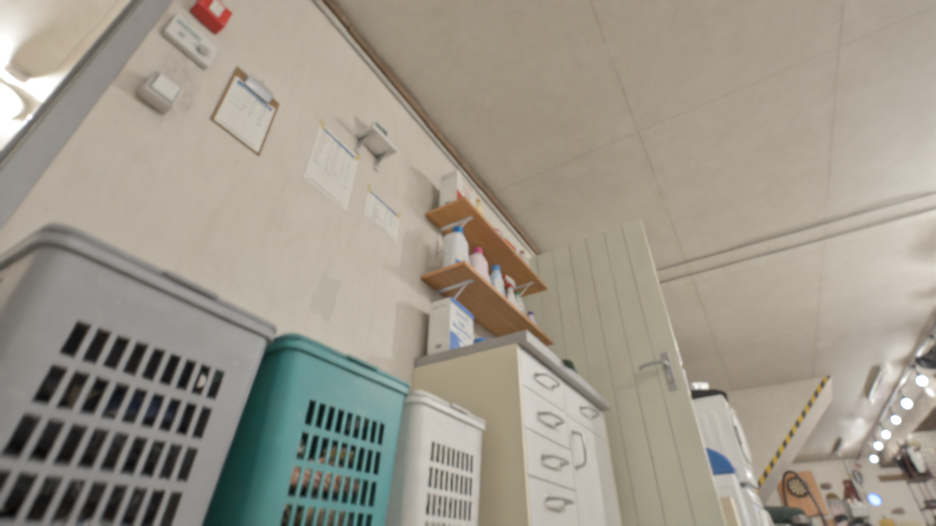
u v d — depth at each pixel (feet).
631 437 7.297
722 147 8.893
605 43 7.123
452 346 5.763
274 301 4.205
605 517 5.910
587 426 6.387
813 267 12.468
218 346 2.383
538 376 5.254
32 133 2.931
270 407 2.603
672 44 7.136
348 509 2.797
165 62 3.957
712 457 13.464
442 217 7.197
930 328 15.669
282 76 5.233
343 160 5.762
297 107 5.299
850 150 8.955
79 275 1.919
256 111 4.695
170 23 4.034
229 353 2.428
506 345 5.144
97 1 6.596
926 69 7.493
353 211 5.634
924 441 24.129
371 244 5.754
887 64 7.419
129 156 3.446
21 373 1.687
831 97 7.942
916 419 23.099
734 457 14.620
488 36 7.029
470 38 7.056
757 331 15.876
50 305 1.810
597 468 6.220
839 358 17.940
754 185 9.781
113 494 1.971
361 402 3.119
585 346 8.514
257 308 4.025
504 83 7.714
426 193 7.462
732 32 6.975
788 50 7.218
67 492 1.838
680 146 8.872
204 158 4.010
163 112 3.762
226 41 4.645
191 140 3.951
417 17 6.786
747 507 13.845
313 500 2.608
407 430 3.603
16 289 1.779
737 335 16.153
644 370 7.682
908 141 8.765
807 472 35.600
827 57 7.317
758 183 9.730
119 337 2.780
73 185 3.064
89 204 3.114
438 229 7.432
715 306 14.347
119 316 2.014
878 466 33.775
